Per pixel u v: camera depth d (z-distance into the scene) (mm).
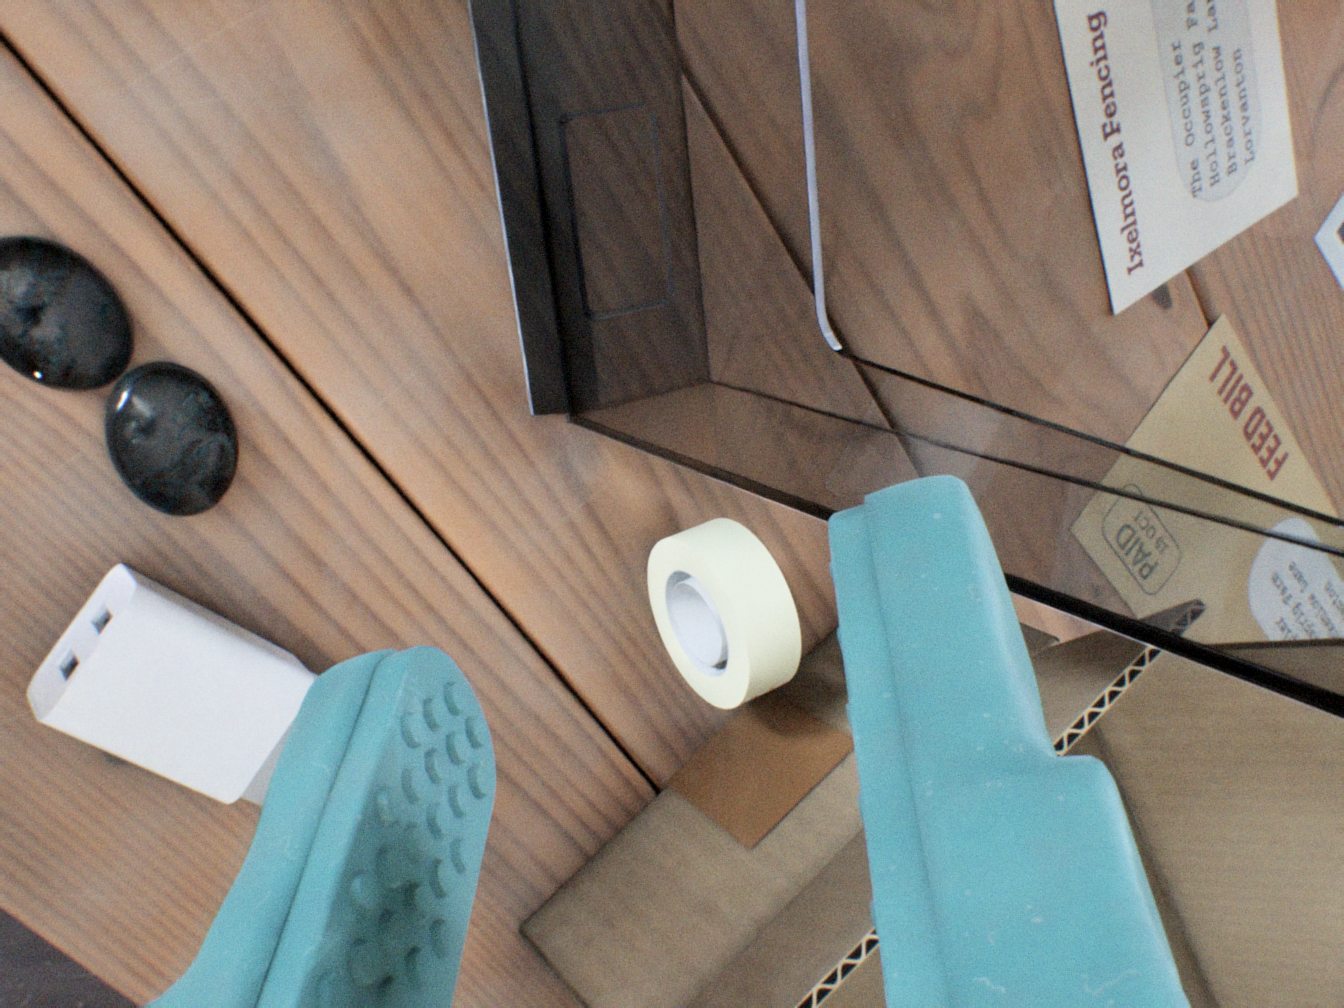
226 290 340
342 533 367
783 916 373
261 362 345
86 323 314
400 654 115
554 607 408
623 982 389
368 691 111
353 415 361
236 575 354
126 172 320
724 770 438
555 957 409
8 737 334
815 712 441
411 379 367
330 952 90
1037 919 68
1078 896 68
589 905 419
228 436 339
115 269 322
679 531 427
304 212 342
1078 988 64
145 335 329
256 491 352
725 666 411
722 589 382
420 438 373
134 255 324
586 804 432
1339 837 424
